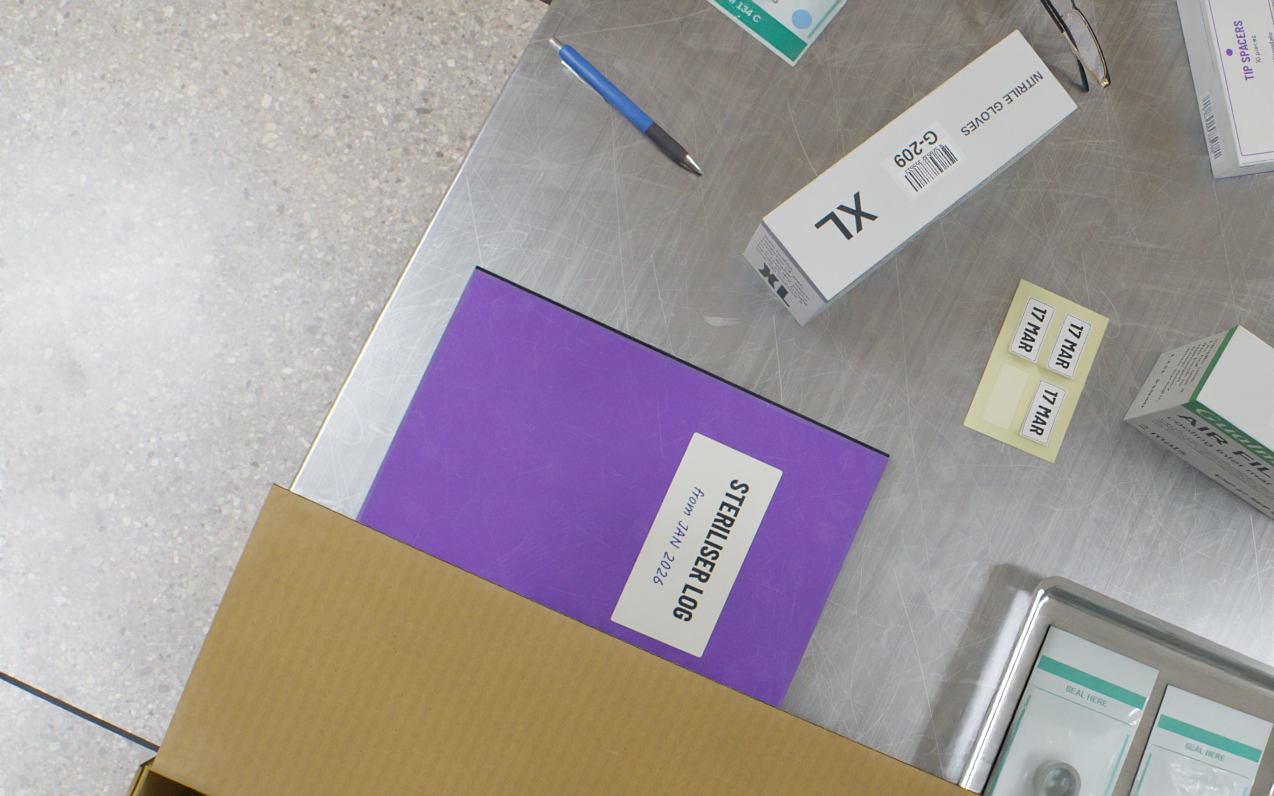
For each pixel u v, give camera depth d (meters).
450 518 1.063
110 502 1.794
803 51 1.161
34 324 1.771
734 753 0.918
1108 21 1.235
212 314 1.835
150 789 0.869
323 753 0.865
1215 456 1.187
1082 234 1.223
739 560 1.122
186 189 1.828
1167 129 1.247
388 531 1.050
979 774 1.186
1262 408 1.101
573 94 1.111
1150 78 1.244
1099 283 1.226
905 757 1.171
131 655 1.797
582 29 1.114
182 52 1.829
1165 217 1.244
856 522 1.148
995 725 1.191
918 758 1.174
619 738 0.902
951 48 1.196
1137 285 1.236
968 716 1.186
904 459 1.177
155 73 1.819
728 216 1.143
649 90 1.127
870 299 1.172
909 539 1.176
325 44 1.881
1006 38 1.082
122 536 1.797
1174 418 1.153
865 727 1.163
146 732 1.799
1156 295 1.240
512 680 0.884
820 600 1.138
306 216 1.871
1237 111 1.211
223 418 1.837
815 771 0.930
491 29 1.943
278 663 0.854
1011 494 1.201
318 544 0.850
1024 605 1.201
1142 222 1.239
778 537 1.131
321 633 0.857
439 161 1.921
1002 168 1.135
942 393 1.187
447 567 0.868
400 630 0.866
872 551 1.168
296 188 1.868
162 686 1.807
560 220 1.107
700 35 1.139
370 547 0.857
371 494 1.048
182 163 1.827
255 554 0.843
